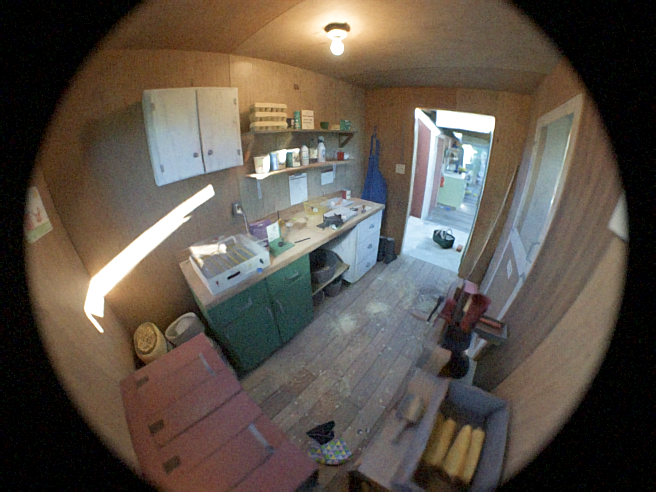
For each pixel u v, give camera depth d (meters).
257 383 1.297
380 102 2.204
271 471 0.388
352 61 1.305
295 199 1.931
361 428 1.001
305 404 1.170
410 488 0.287
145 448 0.352
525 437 0.279
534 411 0.312
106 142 0.666
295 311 1.558
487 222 1.918
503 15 0.406
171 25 0.515
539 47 0.491
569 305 0.379
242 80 1.145
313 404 1.171
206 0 0.435
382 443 0.501
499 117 1.420
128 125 0.729
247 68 1.127
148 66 0.669
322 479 0.714
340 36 0.817
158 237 1.076
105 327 0.685
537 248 0.772
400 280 2.415
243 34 0.773
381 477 0.394
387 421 0.969
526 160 1.240
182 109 0.795
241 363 1.263
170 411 0.502
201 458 0.384
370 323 1.856
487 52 0.746
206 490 0.298
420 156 3.659
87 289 0.659
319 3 0.571
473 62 0.933
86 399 0.295
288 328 1.552
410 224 3.923
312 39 0.930
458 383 0.538
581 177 0.428
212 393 0.610
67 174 0.547
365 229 2.066
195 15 0.506
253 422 0.533
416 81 1.648
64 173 0.532
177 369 0.673
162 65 0.724
